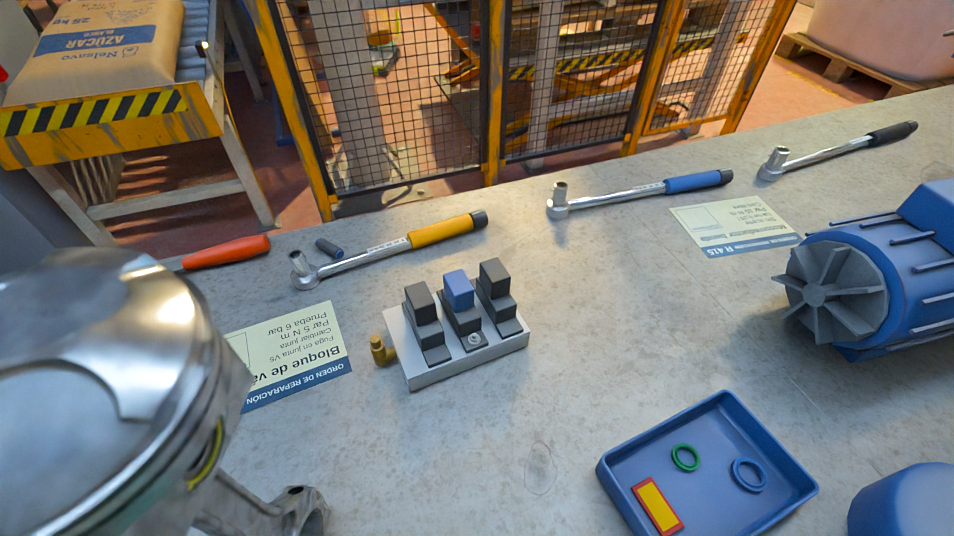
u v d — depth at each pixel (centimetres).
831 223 42.5
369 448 39.5
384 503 36.5
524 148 240.0
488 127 183.0
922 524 30.5
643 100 201.3
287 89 143.8
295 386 43.6
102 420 11.2
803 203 64.6
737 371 45.3
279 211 201.3
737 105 229.0
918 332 37.3
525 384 44.0
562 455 39.3
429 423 41.2
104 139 138.7
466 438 40.2
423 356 43.0
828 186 67.5
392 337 44.5
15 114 126.3
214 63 166.7
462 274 42.9
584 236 59.2
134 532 12.9
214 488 21.0
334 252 54.7
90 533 11.1
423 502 36.5
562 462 38.9
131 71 137.2
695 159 72.3
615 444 40.0
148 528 13.4
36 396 11.1
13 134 129.4
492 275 42.9
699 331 48.7
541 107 200.1
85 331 11.8
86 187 186.3
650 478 37.4
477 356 44.0
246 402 42.4
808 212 63.1
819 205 64.3
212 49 173.6
